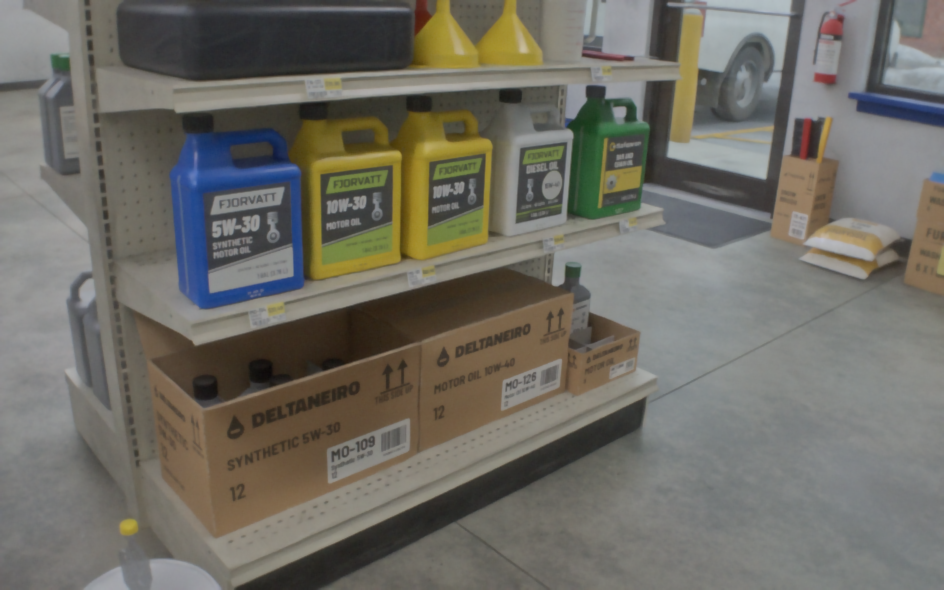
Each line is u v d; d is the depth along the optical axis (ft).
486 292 6.206
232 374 5.318
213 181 3.955
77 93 4.503
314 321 5.648
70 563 5.103
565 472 6.464
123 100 4.100
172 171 4.091
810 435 7.135
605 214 6.157
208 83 3.684
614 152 6.008
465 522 5.800
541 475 6.339
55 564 5.079
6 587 4.827
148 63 4.034
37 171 15.598
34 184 14.592
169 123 4.820
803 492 6.280
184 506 4.918
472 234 5.274
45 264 10.496
